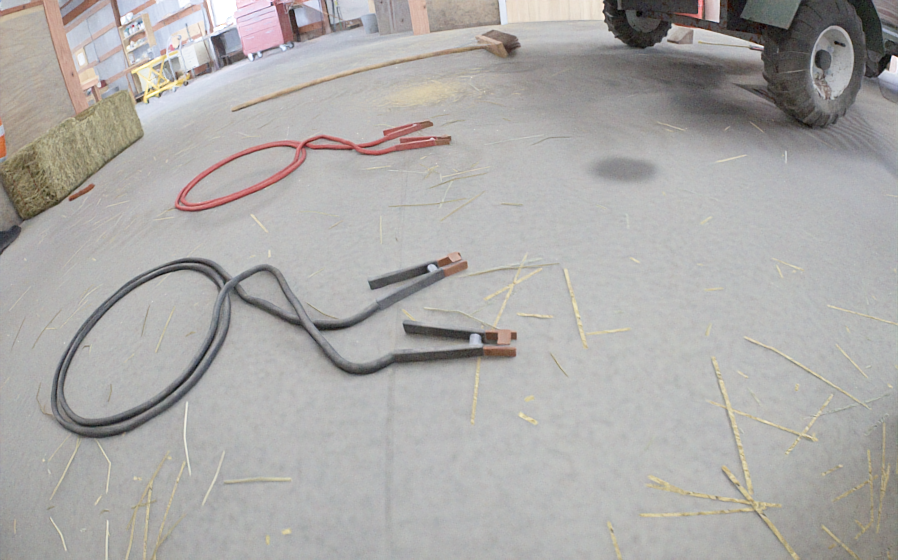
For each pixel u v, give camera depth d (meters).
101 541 0.222
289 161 0.911
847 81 0.712
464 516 0.267
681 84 1.144
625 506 0.254
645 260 0.473
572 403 0.335
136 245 0.703
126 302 0.536
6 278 0.752
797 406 0.279
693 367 0.341
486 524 0.260
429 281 0.480
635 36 1.695
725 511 0.229
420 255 0.535
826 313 0.352
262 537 0.254
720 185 0.600
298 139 1.049
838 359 0.302
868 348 0.298
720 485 0.247
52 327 0.505
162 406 0.354
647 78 1.210
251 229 0.661
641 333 0.385
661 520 0.238
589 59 1.508
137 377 0.400
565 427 0.318
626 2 1.456
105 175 1.394
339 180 0.767
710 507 0.236
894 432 0.216
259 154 1.009
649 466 0.276
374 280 0.482
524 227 0.558
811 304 0.368
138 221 0.811
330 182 0.766
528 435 0.317
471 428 0.329
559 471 0.287
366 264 0.533
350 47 3.136
